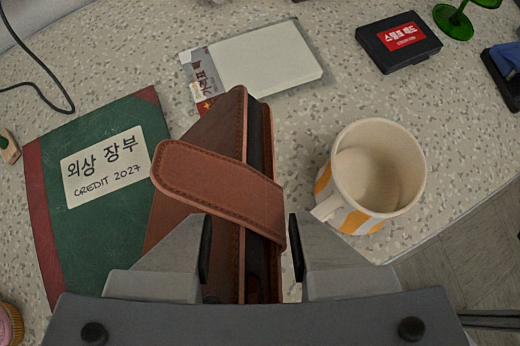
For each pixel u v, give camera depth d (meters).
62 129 0.361
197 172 0.115
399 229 0.335
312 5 0.439
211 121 0.184
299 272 0.098
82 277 0.304
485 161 0.359
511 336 0.914
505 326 0.532
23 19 0.409
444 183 0.351
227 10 0.437
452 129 0.374
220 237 0.122
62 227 0.321
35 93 0.402
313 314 0.067
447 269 1.029
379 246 0.330
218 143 0.163
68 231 0.320
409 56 0.388
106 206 0.329
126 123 0.361
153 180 0.104
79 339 0.058
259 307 0.069
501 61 0.375
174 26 0.429
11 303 0.306
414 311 0.065
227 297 0.102
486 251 1.041
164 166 0.109
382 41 0.395
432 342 0.057
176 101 0.389
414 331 0.059
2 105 0.399
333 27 0.425
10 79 0.414
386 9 0.439
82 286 0.301
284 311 0.068
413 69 0.403
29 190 0.335
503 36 0.433
